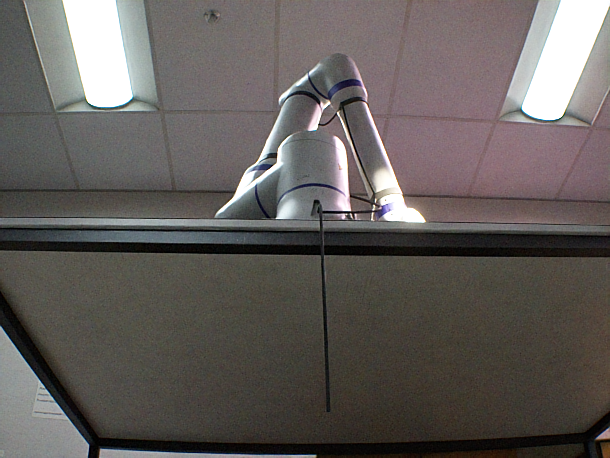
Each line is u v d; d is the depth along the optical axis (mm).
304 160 1357
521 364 1701
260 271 1309
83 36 2956
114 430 2111
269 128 3471
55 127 3425
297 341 1560
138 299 1398
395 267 1301
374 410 1946
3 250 1188
